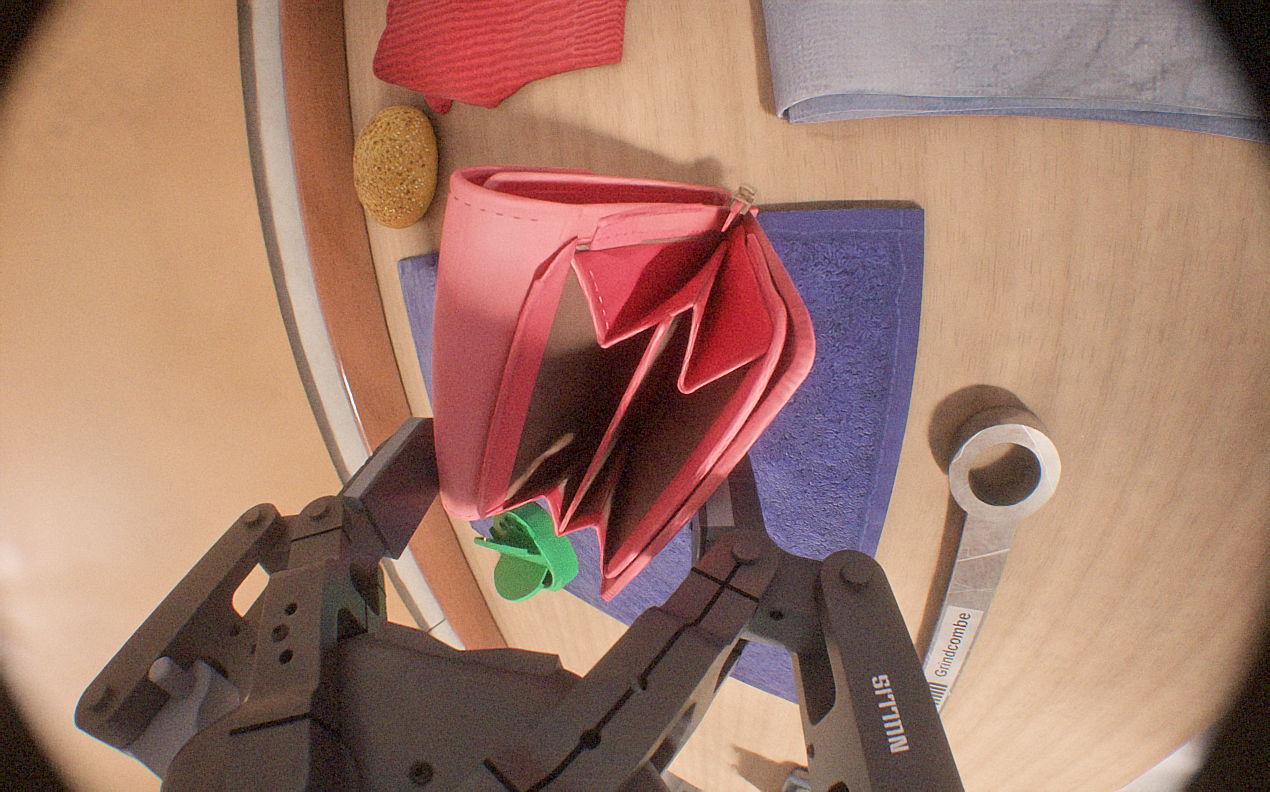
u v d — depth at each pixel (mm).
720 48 98
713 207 91
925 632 119
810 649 63
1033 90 54
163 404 182
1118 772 70
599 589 239
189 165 171
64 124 103
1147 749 63
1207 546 51
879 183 89
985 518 88
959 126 71
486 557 361
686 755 289
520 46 132
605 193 79
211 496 211
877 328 99
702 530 74
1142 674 65
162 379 180
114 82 118
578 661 331
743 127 105
